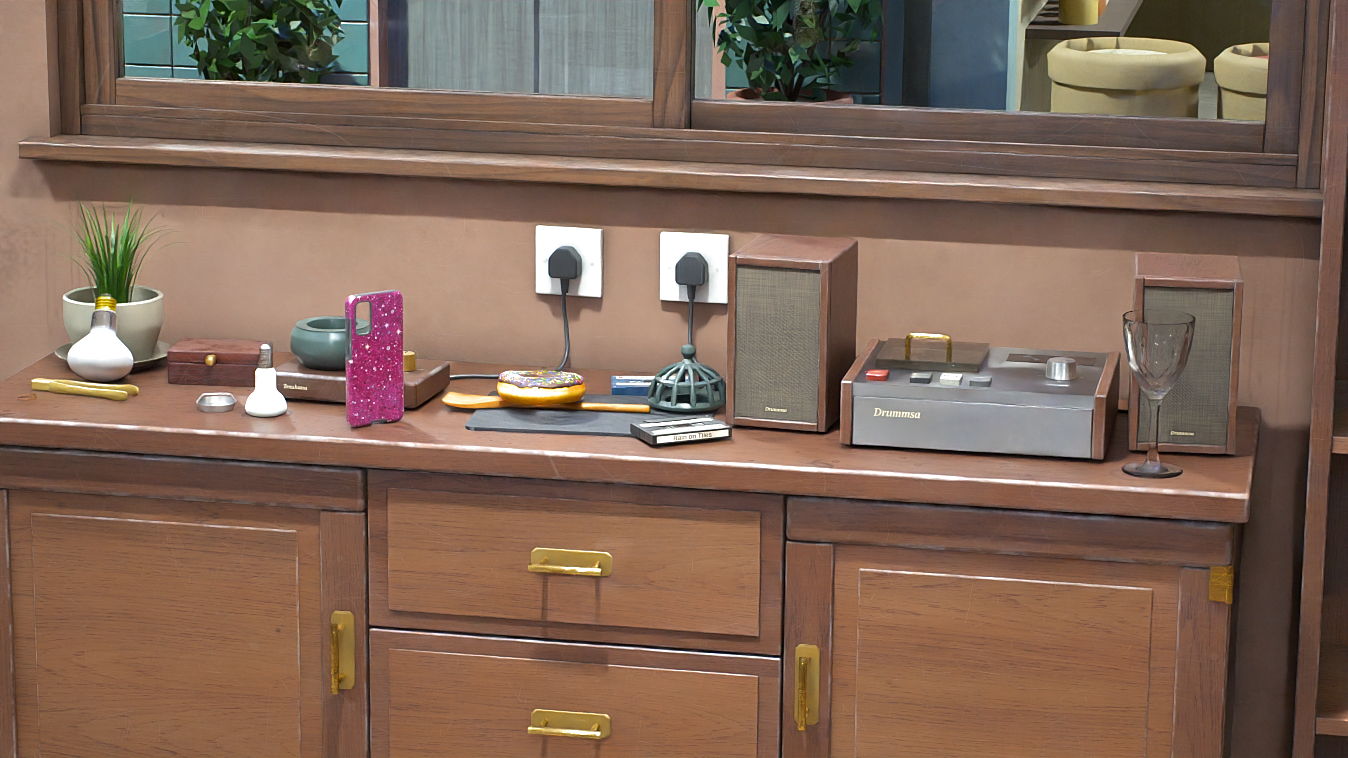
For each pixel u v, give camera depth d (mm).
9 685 3939
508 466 3731
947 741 3722
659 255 4082
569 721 3800
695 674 3757
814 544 3698
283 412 3868
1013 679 3690
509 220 4111
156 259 4218
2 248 4257
